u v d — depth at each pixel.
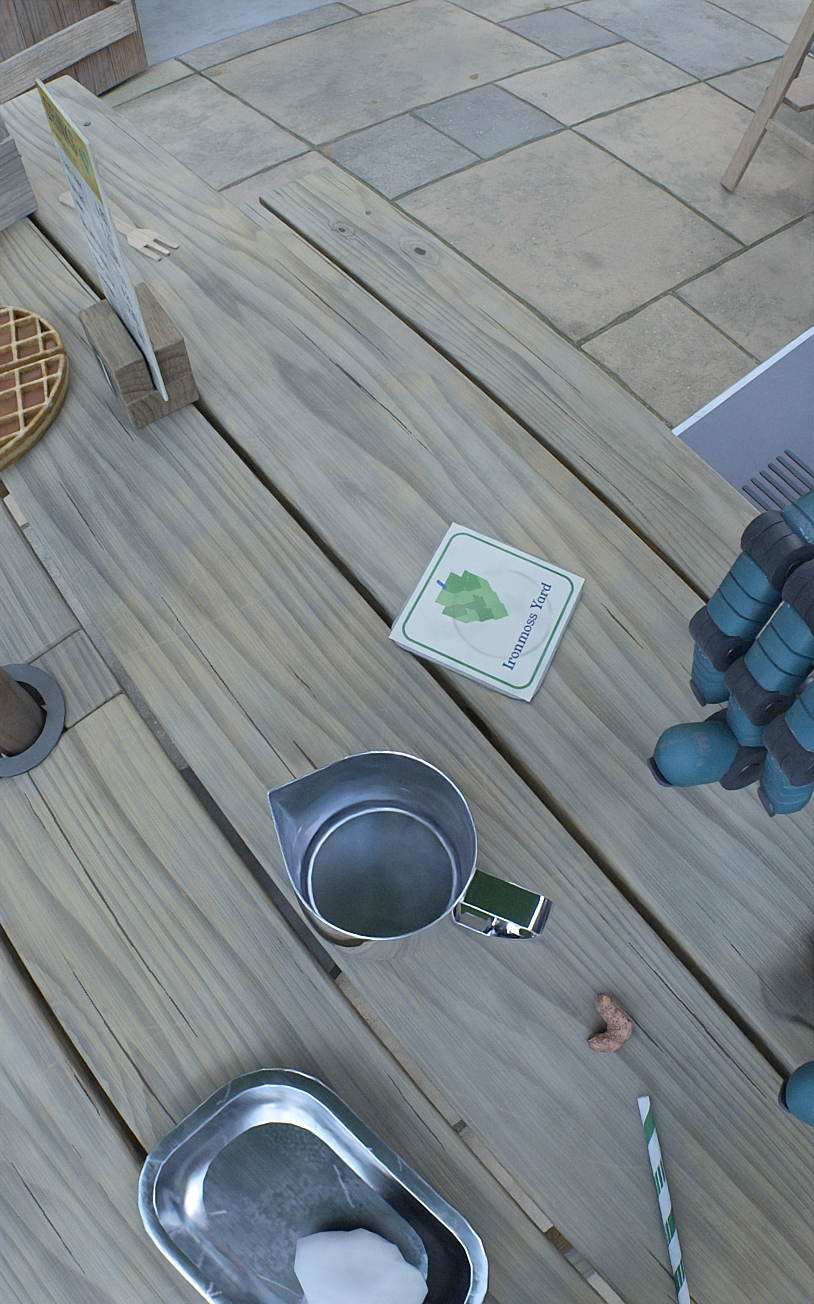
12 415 0.546
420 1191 0.349
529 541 0.522
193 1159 0.365
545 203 1.785
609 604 0.504
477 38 2.162
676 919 0.424
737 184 1.816
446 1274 0.342
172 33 2.196
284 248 0.642
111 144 0.719
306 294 0.617
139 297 0.533
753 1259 0.345
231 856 0.440
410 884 0.433
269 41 2.150
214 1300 0.323
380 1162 0.355
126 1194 0.363
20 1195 0.359
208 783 0.457
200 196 0.675
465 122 1.937
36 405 0.550
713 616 0.389
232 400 0.571
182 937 0.420
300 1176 0.366
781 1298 0.334
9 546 0.521
